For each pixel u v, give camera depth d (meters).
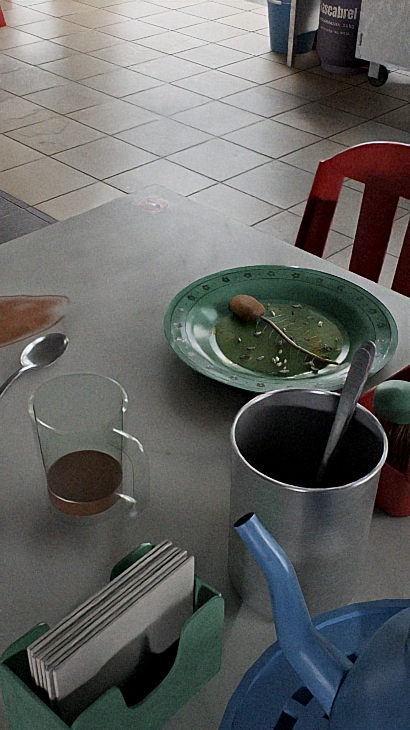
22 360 0.886
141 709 0.534
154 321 0.962
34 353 0.903
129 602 0.521
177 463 0.775
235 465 0.593
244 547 0.617
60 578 0.667
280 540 0.587
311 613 0.629
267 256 1.087
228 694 0.589
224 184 3.044
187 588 0.561
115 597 0.524
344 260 2.612
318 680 0.452
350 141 3.383
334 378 0.851
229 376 0.848
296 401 0.644
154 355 0.909
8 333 0.935
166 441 0.798
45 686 0.500
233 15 4.861
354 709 0.405
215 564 0.681
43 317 0.962
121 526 0.712
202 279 0.994
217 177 3.087
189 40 4.453
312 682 0.454
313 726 0.488
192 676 0.571
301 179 3.085
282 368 0.888
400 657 0.397
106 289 1.015
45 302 0.987
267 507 0.576
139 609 0.524
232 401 0.848
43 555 0.685
